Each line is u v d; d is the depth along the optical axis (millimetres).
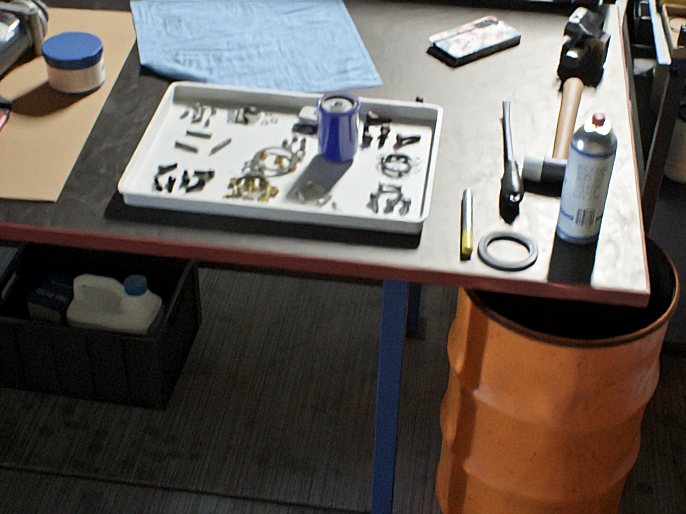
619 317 2159
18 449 2363
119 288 2358
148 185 1735
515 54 2092
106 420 2432
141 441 2387
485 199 1730
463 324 1955
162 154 1803
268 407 2471
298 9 2217
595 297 1584
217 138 1843
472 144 1850
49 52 1906
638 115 2361
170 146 1821
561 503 2034
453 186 1755
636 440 2120
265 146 1827
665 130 2094
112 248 1656
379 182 1727
